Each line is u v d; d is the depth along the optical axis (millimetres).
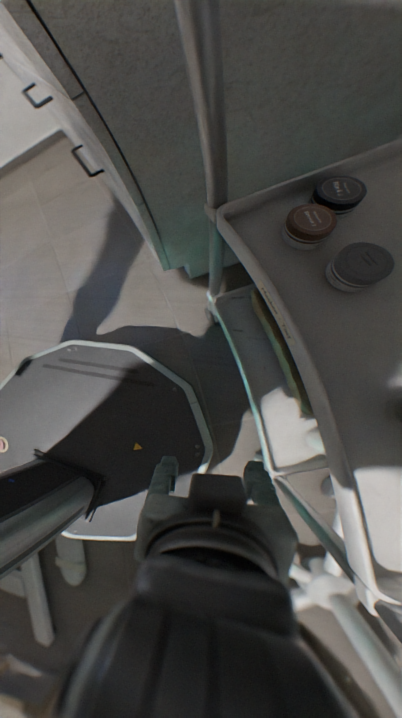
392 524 82
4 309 1066
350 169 126
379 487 95
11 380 620
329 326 144
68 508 334
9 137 1091
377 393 112
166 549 84
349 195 118
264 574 53
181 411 378
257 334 394
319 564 248
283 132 192
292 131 188
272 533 76
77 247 903
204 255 511
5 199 1273
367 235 125
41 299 955
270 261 183
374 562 80
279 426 335
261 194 173
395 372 106
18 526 256
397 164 104
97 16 104
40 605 569
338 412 129
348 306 135
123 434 429
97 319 797
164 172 284
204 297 604
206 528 86
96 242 856
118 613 50
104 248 831
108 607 501
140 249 748
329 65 108
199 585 59
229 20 95
